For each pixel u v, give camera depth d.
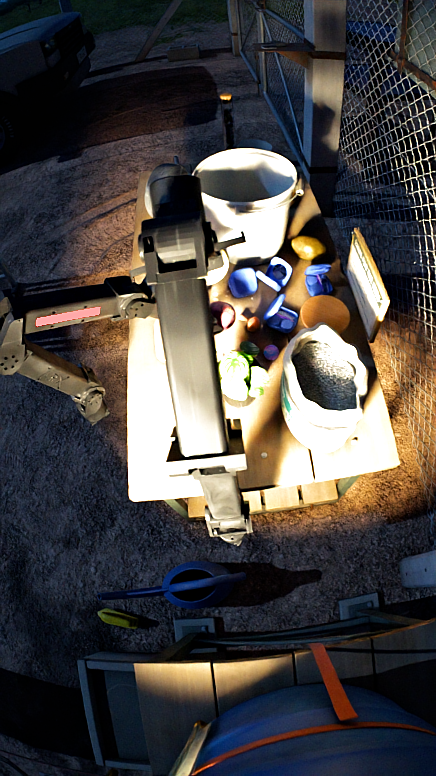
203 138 2.721
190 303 0.402
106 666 1.055
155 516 1.530
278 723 0.448
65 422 1.742
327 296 0.988
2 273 2.240
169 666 0.691
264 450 0.895
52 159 2.854
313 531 1.454
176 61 3.845
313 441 0.821
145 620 1.340
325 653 0.650
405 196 2.270
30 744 1.037
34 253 2.283
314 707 0.476
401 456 1.549
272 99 2.830
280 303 0.972
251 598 1.358
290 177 0.991
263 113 2.879
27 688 1.186
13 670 1.224
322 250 1.083
